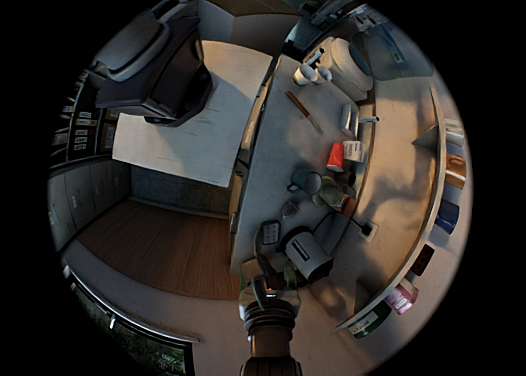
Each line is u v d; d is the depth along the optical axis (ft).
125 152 0.761
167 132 0.881
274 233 1.583
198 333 0.747
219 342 0.710
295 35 2.628
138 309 0.555
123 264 1.044
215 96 0.901
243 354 0.582
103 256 0.761
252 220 1.513
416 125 0.509
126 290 0.678
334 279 1.561
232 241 2.213
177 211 3.690
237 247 1.587
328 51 0.853
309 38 2.749
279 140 1.303
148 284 1.082
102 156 1.802
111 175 1.919
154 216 2.909
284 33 1.580
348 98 1.332
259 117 1.538
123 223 1.917
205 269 2.021
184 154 0.995
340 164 1.339
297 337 0.910
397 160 0.926
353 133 1.399
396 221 0.876
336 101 1.307
